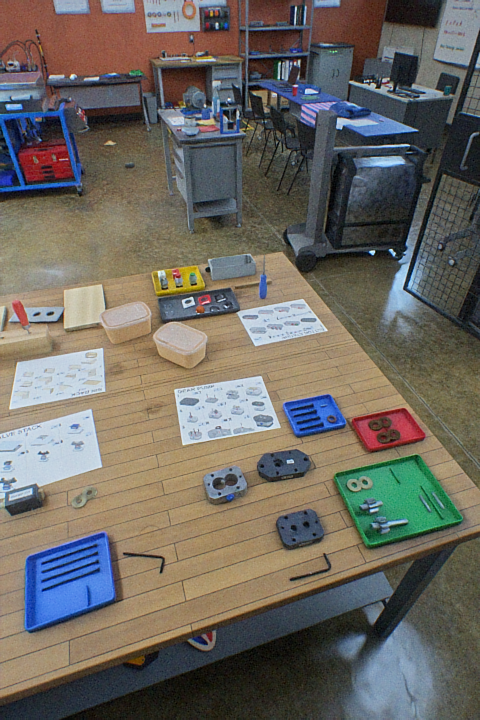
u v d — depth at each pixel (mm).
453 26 6488
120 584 889
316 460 1117
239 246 3971
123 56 7115
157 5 6815
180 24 7057
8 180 4723
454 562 1794
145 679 1327
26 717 1260
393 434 1175
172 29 7068
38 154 4653
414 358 2770
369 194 3342
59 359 1425
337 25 7758
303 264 3560
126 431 1194
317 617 1453
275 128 4937
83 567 908
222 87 7290
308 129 4199
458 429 2327
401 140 5663
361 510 986
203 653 1377
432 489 1047
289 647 1568
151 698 1459
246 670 1517
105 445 1158
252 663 1532
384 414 1223
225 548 944
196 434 1183
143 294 1722
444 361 2746
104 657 792
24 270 3664
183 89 7677
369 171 3246
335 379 1344
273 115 4845
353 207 3396
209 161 3846
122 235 4163
